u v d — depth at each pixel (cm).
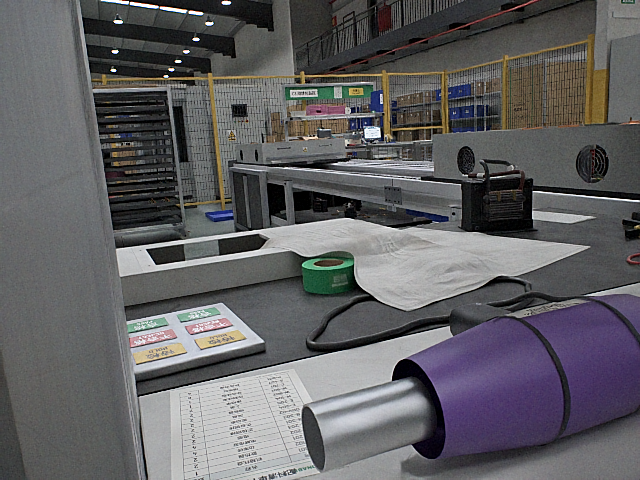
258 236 95.4
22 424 8.0
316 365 46.3
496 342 30.4
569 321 32.1
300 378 44.0
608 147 143.1
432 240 95.1
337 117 755.5
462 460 31.7
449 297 62.3
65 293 7.9
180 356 47.7
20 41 7.2
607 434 33.4
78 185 7.8
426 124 1534.0
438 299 61.4
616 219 104.2
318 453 29.2
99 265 8.1
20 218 7.5
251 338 50.9
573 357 30.2
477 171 195.1
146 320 58.3
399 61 1622.8
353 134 758.7
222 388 42.9
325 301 64.2
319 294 67.2
